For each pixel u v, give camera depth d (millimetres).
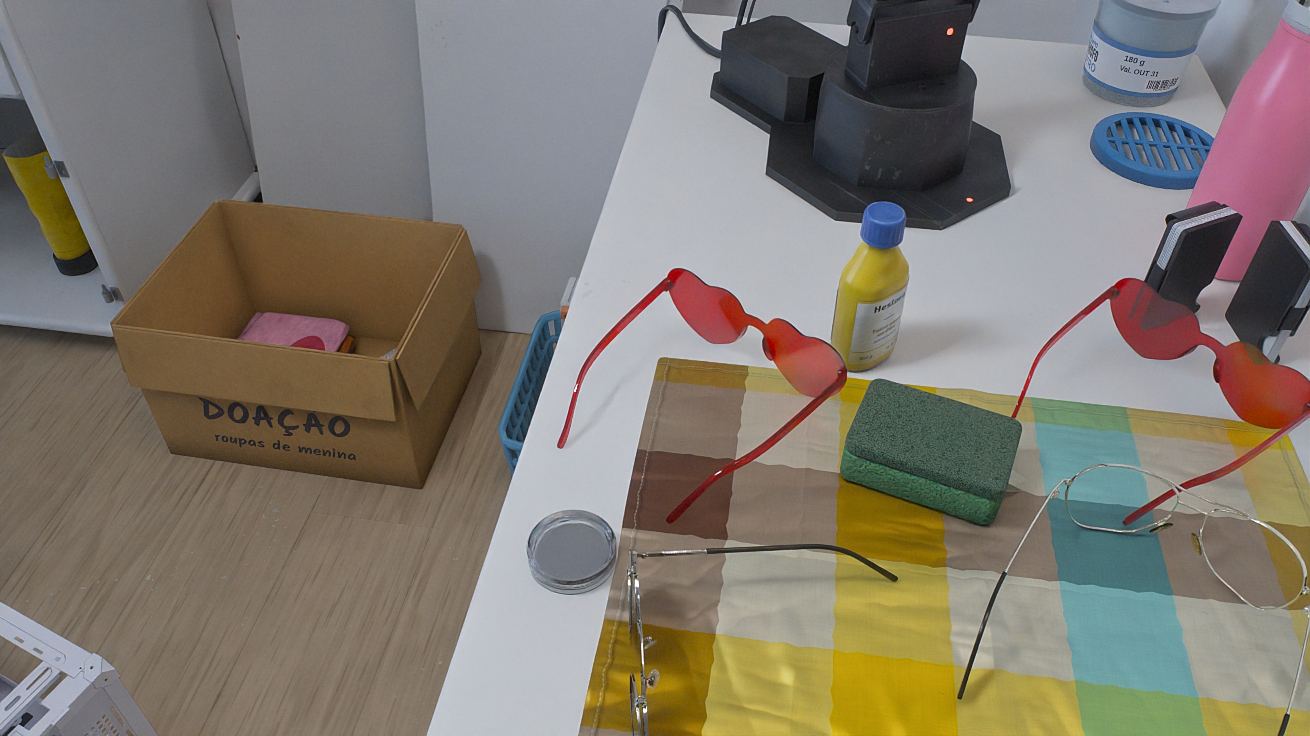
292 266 1729
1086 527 594
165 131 1759
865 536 590
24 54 1407
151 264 1762
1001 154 884
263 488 1568
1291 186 709
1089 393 681
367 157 1910
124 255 1685
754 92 935
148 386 1478
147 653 1356
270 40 1820
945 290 759
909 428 609
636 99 1575
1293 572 575
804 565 575
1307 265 647
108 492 1557
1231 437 652
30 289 1787
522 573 569
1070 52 1052
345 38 1799
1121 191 861
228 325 1734
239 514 1530
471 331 1723
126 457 1610
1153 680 524
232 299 1737
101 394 1712
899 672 526
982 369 697
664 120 937
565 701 513
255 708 1301
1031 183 868
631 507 604
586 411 663
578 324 726
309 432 1519
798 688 519
